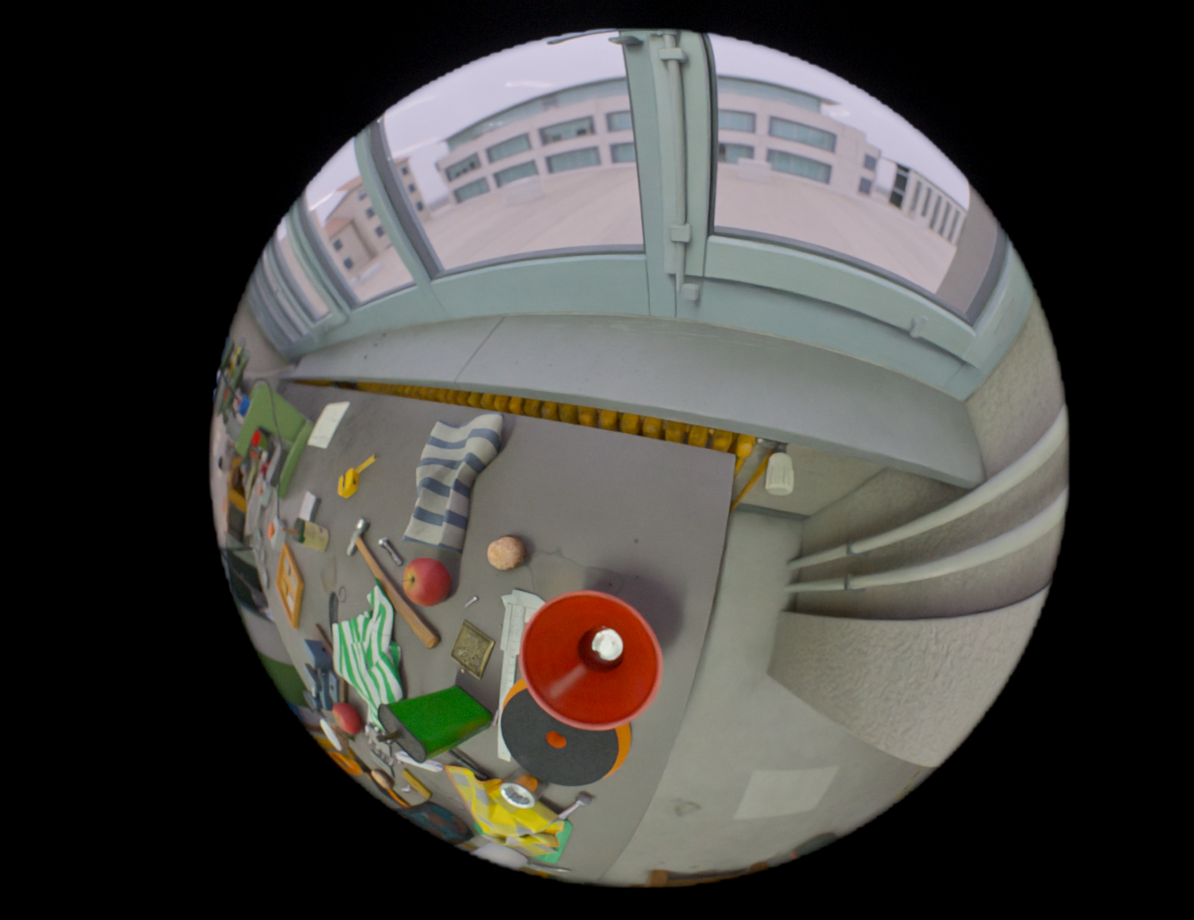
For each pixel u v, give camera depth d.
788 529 1.106
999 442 0.218
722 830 0.437
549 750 0.175
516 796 0.138
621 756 0.180
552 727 0.189
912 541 0.437
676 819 0.515
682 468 0.343
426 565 0.257
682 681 0.230
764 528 1.121
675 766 0.680
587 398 0.378
